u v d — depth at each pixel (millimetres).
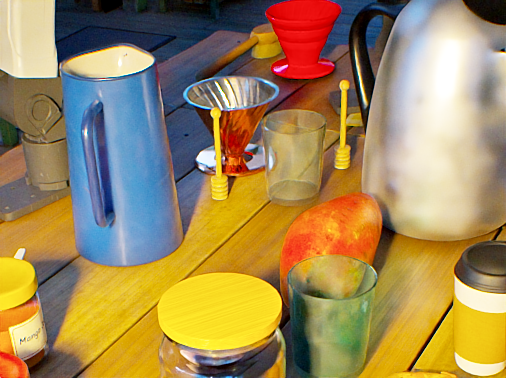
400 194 949
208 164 1166
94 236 962
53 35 1028
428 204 938
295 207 1067
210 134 1261
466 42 859
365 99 1027
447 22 862
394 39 908
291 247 849
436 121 892
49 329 882
